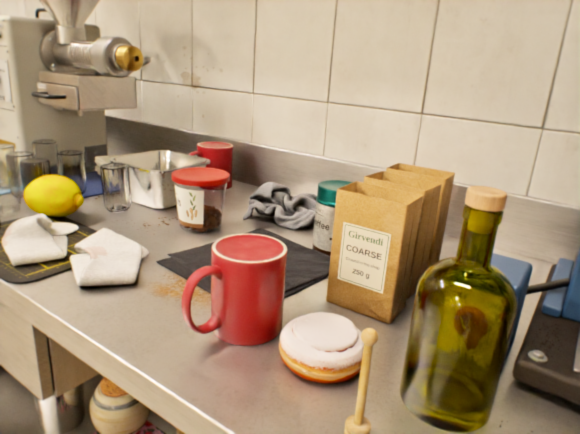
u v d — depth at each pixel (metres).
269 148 1.038
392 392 0.427
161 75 1.219
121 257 0.642
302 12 0.935
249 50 1.034
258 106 1.055
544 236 0.749
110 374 0.464
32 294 0.552
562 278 0.585
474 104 0.784
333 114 0.947
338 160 0.943
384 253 0.520
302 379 0.436
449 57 0.790
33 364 0.642
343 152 0.953
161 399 0.418
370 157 0.920
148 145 1.285
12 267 0.608
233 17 1.039
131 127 1.311
